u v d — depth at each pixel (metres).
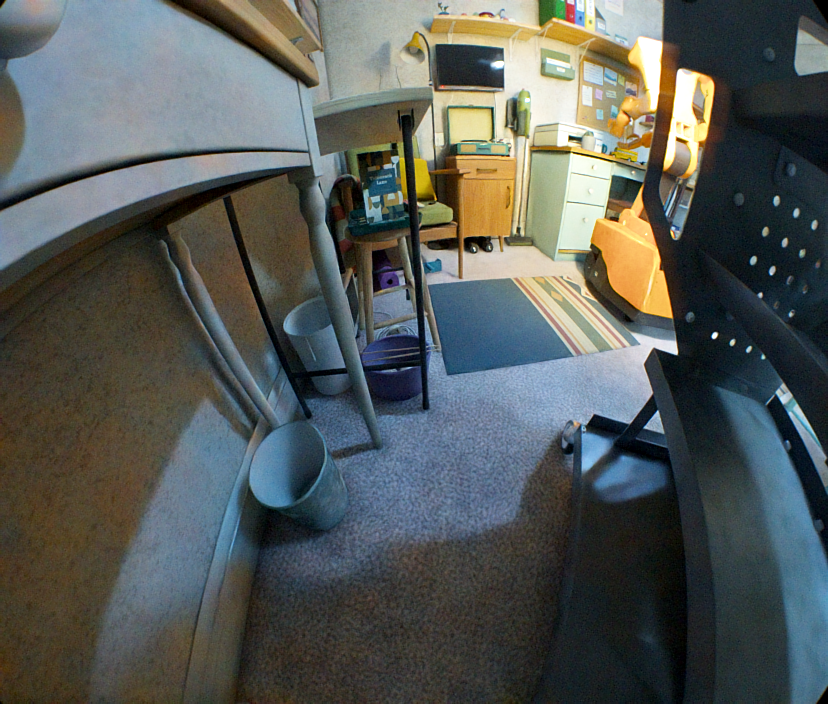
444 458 0.617
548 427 0.638
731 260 0.156
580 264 1.490
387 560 0.445
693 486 0.142
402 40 1.036
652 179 0.182
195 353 0.384
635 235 0.841
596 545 0.308
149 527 0.216
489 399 0.742
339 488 0.479
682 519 0.141
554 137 1.182
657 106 0.132
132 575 0.158
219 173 0.102
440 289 1.297
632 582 0.241
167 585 0.208
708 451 0.176
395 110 0.319
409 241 0.708
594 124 1.288
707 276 0.180
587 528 0.334
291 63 0.147
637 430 0.384
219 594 0.294
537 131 1.337
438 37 1.023
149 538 0.209
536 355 0.857
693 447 0.188
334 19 0.899
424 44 1.056
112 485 0.175
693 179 1.228
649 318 0.815
